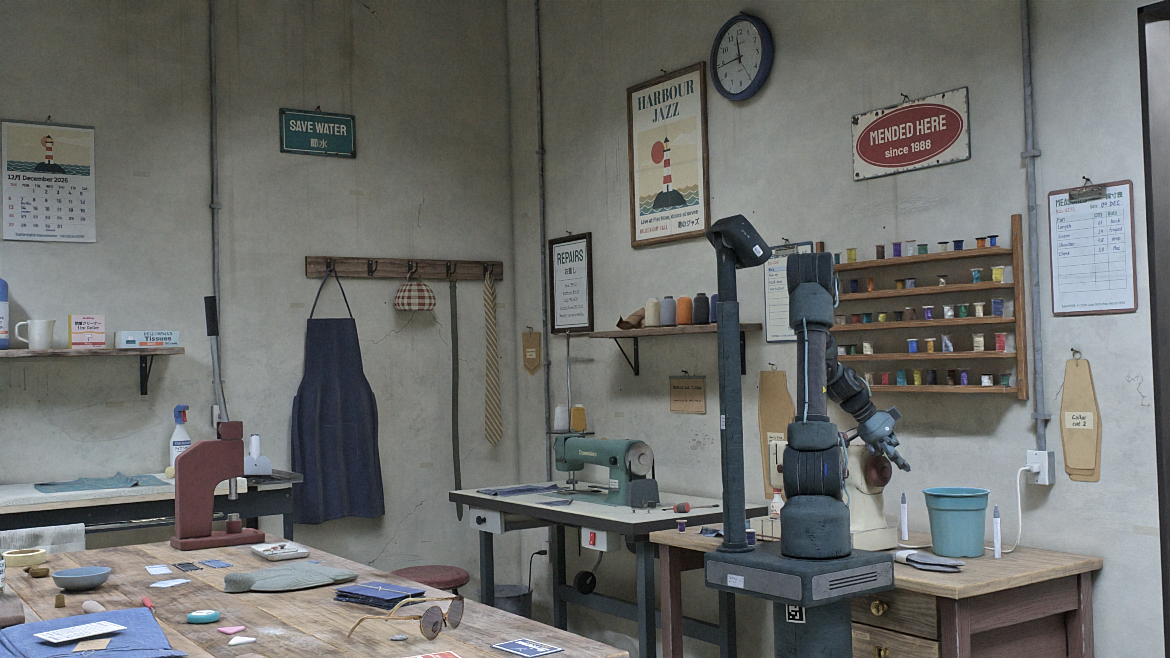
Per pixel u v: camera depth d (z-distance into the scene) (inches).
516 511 158.47
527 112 197.53
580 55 183.90
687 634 154.17
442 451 192.41
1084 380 111.33
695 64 158.96
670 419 165.15
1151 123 106.21
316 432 177.58
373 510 182.04
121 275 164.95
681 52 162.65
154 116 168.44
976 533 111.38
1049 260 114.59
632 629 173.04
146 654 57.73
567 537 187.77
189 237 170.54
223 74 174.39
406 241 190.30
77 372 161.13
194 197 171.20
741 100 152.25
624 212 174.20
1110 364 109.27
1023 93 116.94
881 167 132.16
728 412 103.72
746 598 151.93
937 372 126.03
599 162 179.64
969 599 100.31
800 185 143.28
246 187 175.65
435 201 193.61
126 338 159.24
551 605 191.93
